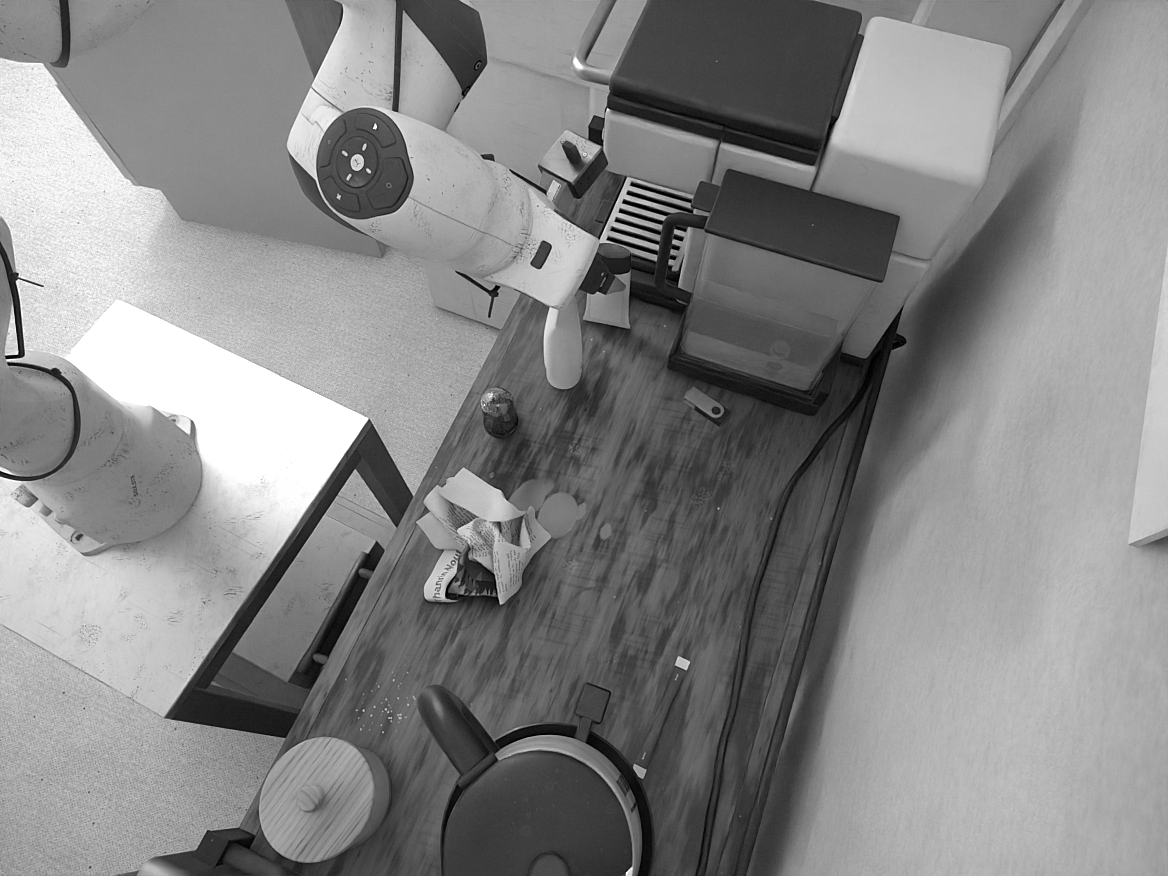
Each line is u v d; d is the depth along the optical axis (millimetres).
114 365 979
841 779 617
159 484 856
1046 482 454
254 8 1359
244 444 937
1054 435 466
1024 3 816
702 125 652
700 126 653
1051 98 746
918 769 483
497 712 719
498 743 689
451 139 529
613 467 821
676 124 660
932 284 955
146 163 1827
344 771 628
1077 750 334
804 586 771
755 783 697
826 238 646
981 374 642
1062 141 663
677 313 901
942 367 768
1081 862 307
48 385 689
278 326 1890
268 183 1794
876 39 665
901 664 578
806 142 630
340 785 624
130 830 1443
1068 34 759
